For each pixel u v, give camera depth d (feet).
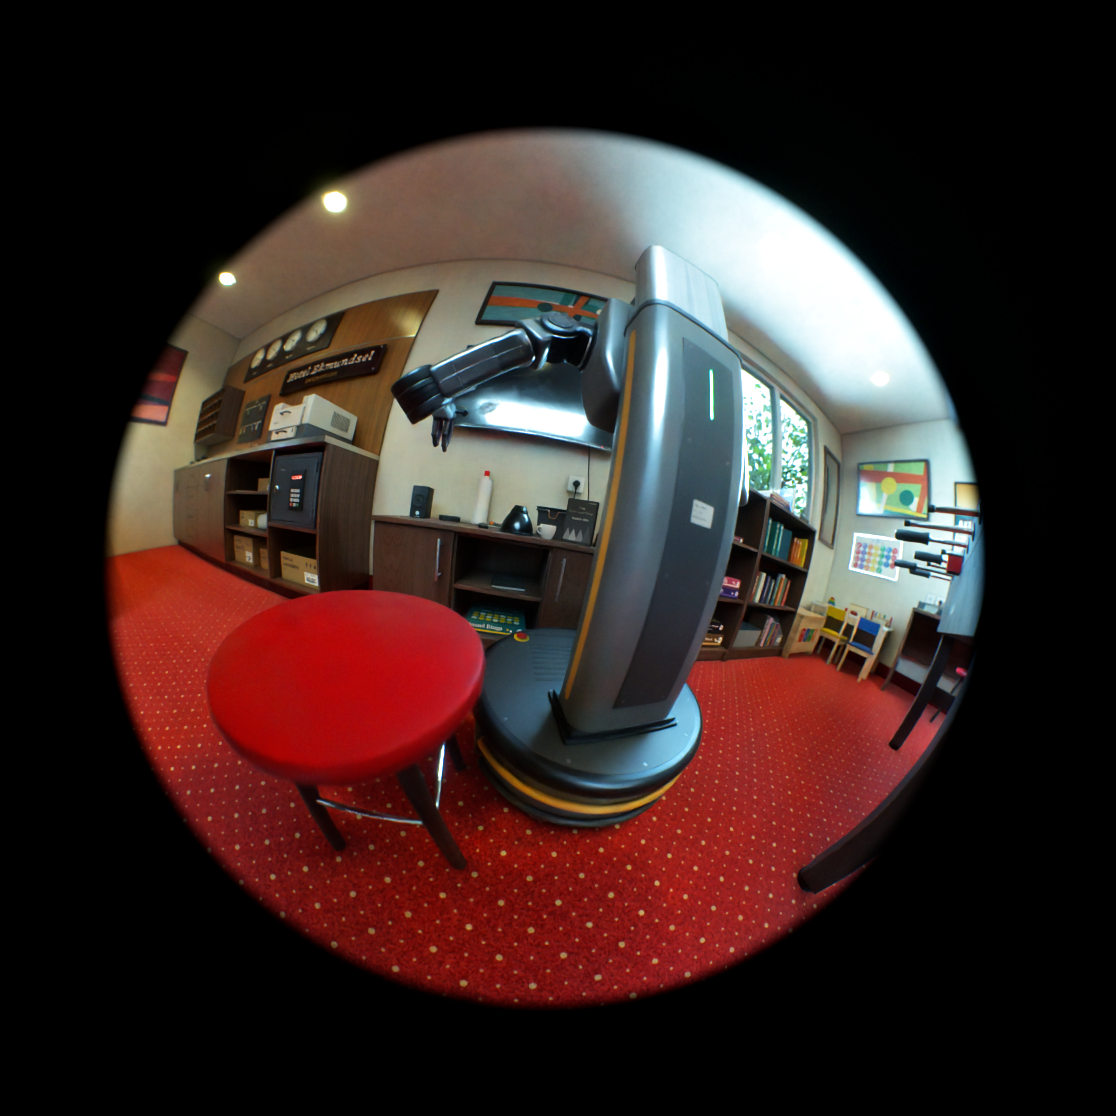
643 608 0.939
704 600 1.002
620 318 0.985
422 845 0.684
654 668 1.033
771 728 1.784
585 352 1.264
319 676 0.417
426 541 2.762
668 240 1.408
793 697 2.327
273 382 2.618
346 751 0.274
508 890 0.525
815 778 0.825
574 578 2.964
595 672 1.012
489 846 0.800
